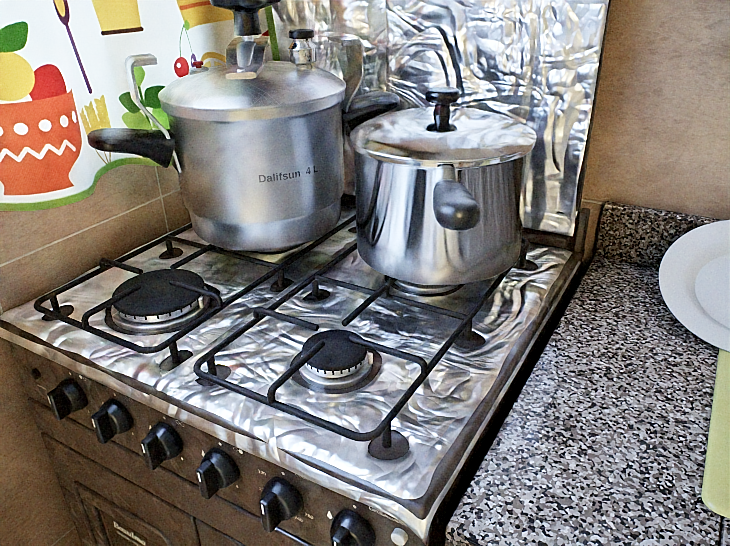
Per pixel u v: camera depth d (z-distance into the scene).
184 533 0.640
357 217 0.653
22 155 0.584
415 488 0.429
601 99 0.725
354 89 0.729
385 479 0.438
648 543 0.410
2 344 0.686
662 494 0.446
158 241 0.761
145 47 0.666
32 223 0.685
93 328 0.582
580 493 0.449
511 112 0.726
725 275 0.663
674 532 0.417
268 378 0.547
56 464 0.748
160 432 0.553
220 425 0.504
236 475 0.527
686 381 0.561
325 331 0.576
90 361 0.582
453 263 0.596
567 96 0.685
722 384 0.548
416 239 0.590
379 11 0.762
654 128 0.709
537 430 0.509
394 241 0.603
